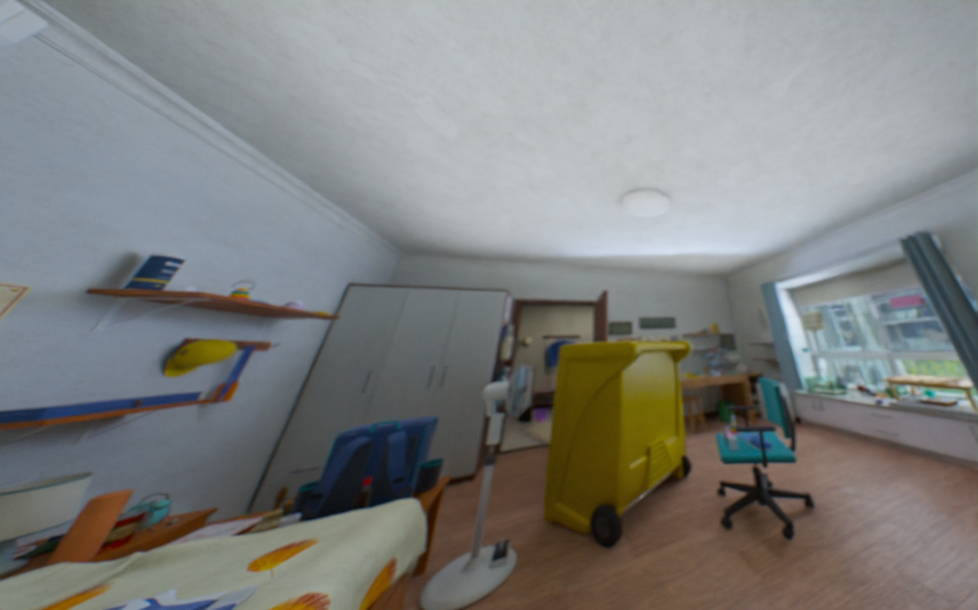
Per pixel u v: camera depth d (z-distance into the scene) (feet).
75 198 3.080
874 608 3.016
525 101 3.962
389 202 6.272
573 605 3.240
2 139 2.653
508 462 7.755
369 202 6.232
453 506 5.572
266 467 5.547
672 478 6.287
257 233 4.962
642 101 4.059
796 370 10.193
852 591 3.234
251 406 5.149
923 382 6.969
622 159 5.263
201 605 1.761
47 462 3.068
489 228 7.777
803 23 3.172
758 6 2.990
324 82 3.552
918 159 5.721
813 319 10.284
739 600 3.194
